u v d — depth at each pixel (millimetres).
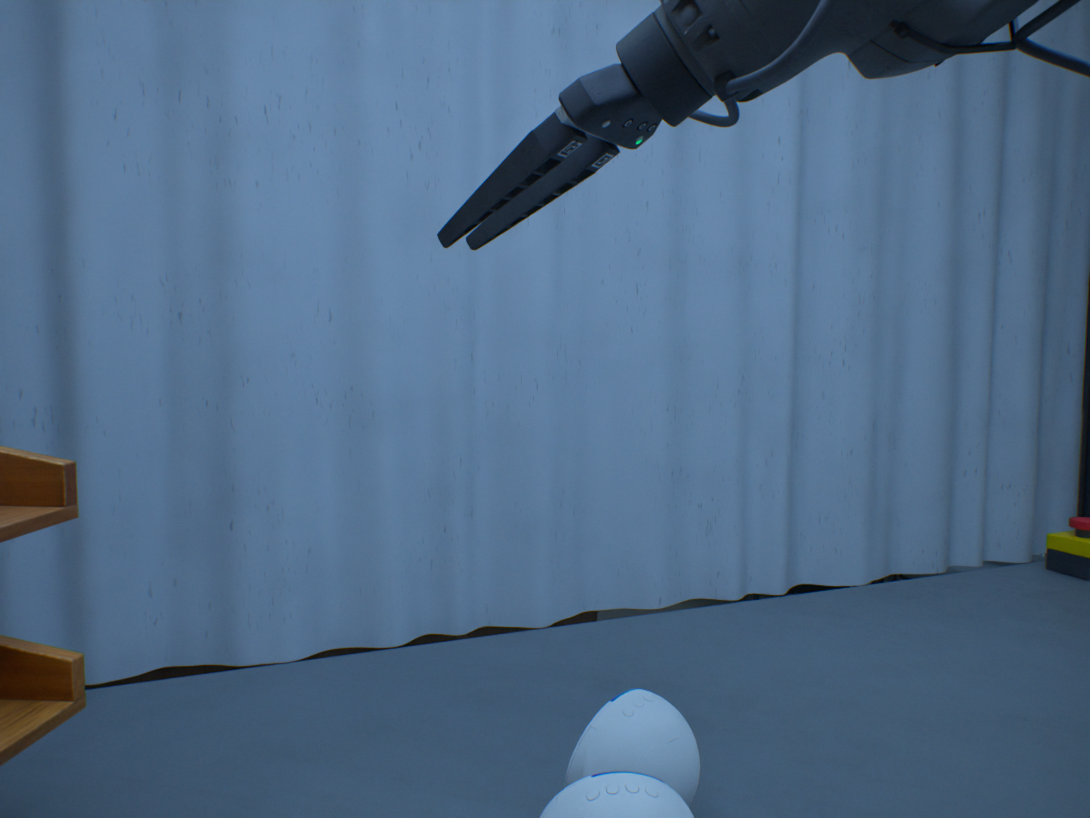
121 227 843
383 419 941
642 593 1101
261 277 886
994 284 1290
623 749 573
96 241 826
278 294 894
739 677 880
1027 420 1327
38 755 709
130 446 862
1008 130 1296
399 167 938
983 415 1298
